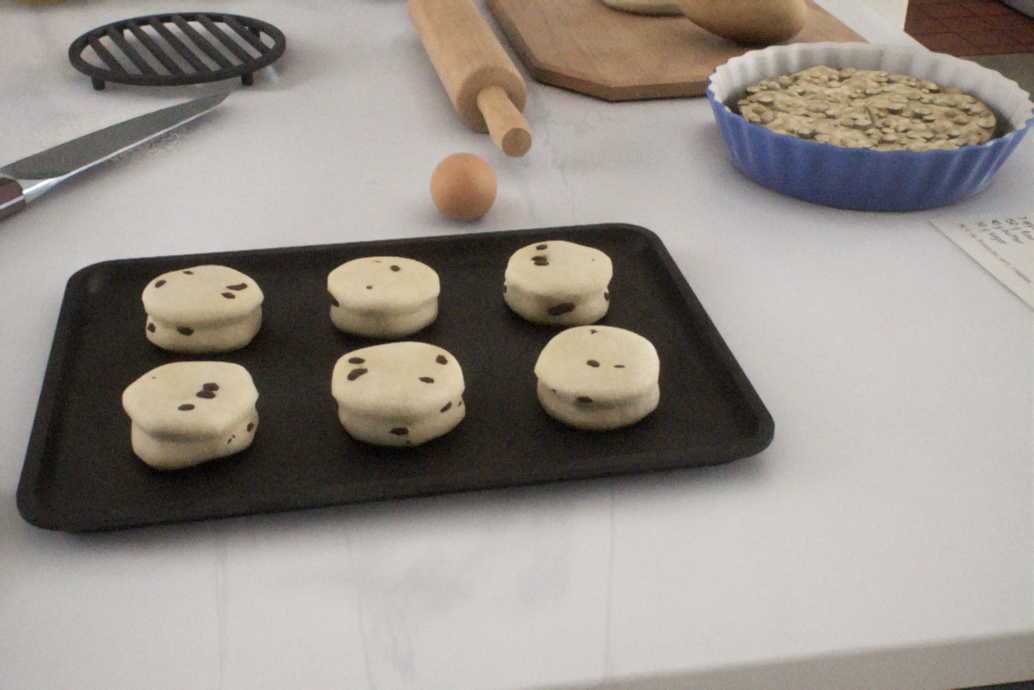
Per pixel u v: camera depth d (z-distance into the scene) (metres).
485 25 1.066
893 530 0.588
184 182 0.911
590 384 0.636
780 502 0.604
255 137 0.983
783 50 1.016
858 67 1.026
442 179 0.835
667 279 0.768
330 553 0.571
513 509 0.598
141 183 0.909
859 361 0.712
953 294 0.779
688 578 0.558
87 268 0.765
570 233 0.814
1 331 0.733
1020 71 3.871
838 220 0.866
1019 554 0.574
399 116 1.023
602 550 0.574
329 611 0.539
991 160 0.867
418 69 1.119
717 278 0.794
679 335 0.730
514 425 0.653
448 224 0.857
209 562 0.565
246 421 0.626
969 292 0.781
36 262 0.805
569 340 0.667
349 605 0.542
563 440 0.642
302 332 0.731
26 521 0.570
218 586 0.552
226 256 0.780
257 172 0.927
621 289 0.777
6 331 0.733
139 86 1.076
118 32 1.141
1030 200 0.895
